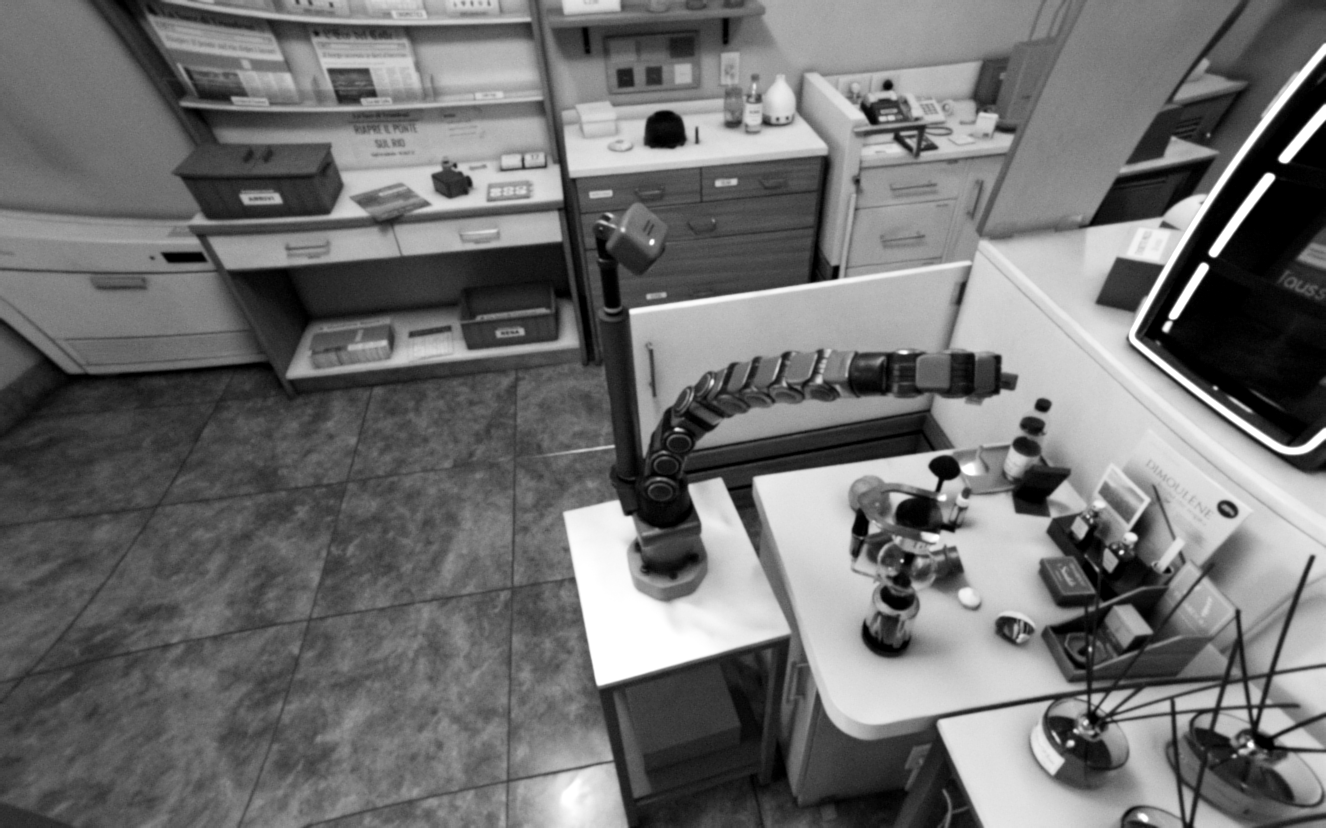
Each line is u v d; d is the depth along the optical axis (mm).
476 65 2712
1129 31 1468
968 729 1122
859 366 855
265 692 2020
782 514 1468
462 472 2670
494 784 1812
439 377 3122
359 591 2268
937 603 1299
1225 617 1080
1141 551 1308
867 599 1308
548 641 2116
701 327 1803
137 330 3005
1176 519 1229
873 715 1142
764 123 2864
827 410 2111
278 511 2539
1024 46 2839
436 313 3300
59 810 1863
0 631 2236
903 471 1557
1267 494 1146
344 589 2276
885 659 1216
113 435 2867
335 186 2663
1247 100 3034
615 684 1248
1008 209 1752
